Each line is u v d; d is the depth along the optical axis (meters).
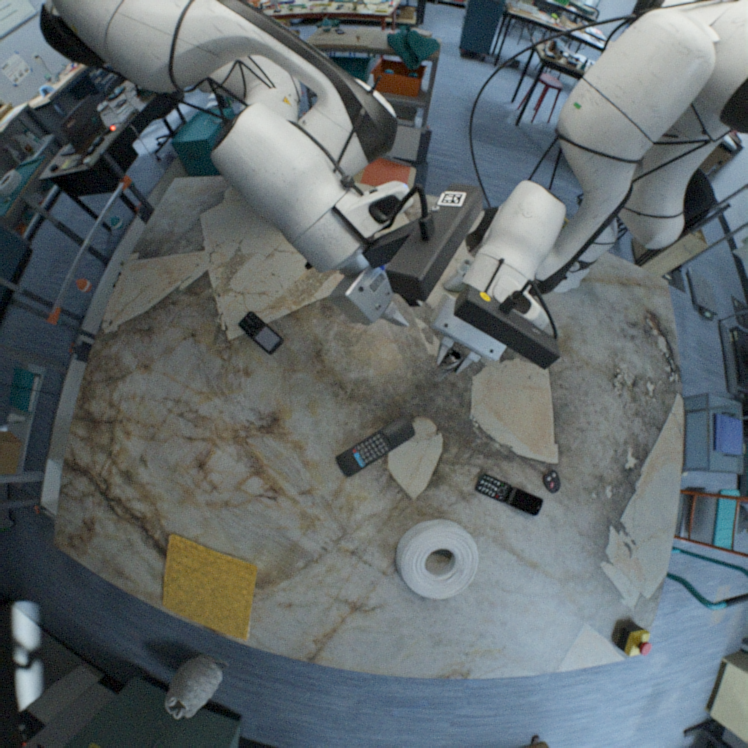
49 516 1.030
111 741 0.567
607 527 0.563
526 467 0.601
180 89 0.196
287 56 0.186
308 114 0.245
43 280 1.703
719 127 0.170
